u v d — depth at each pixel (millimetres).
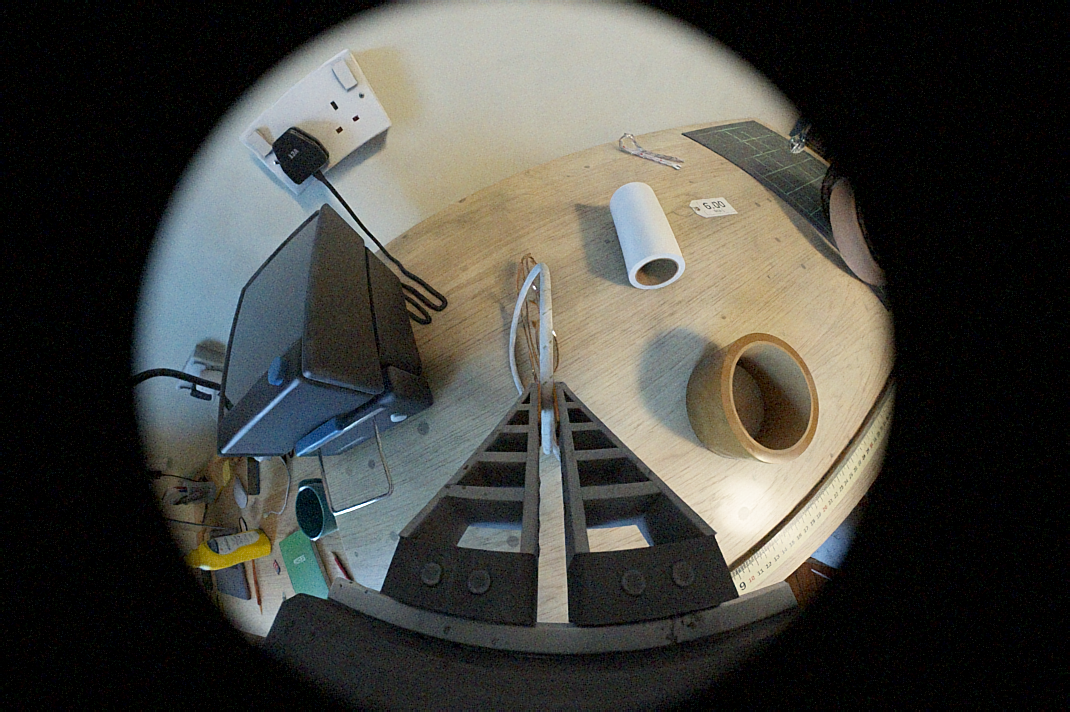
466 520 57
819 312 143
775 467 124
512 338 202
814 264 156
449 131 218
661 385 170
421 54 129
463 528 57
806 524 98
